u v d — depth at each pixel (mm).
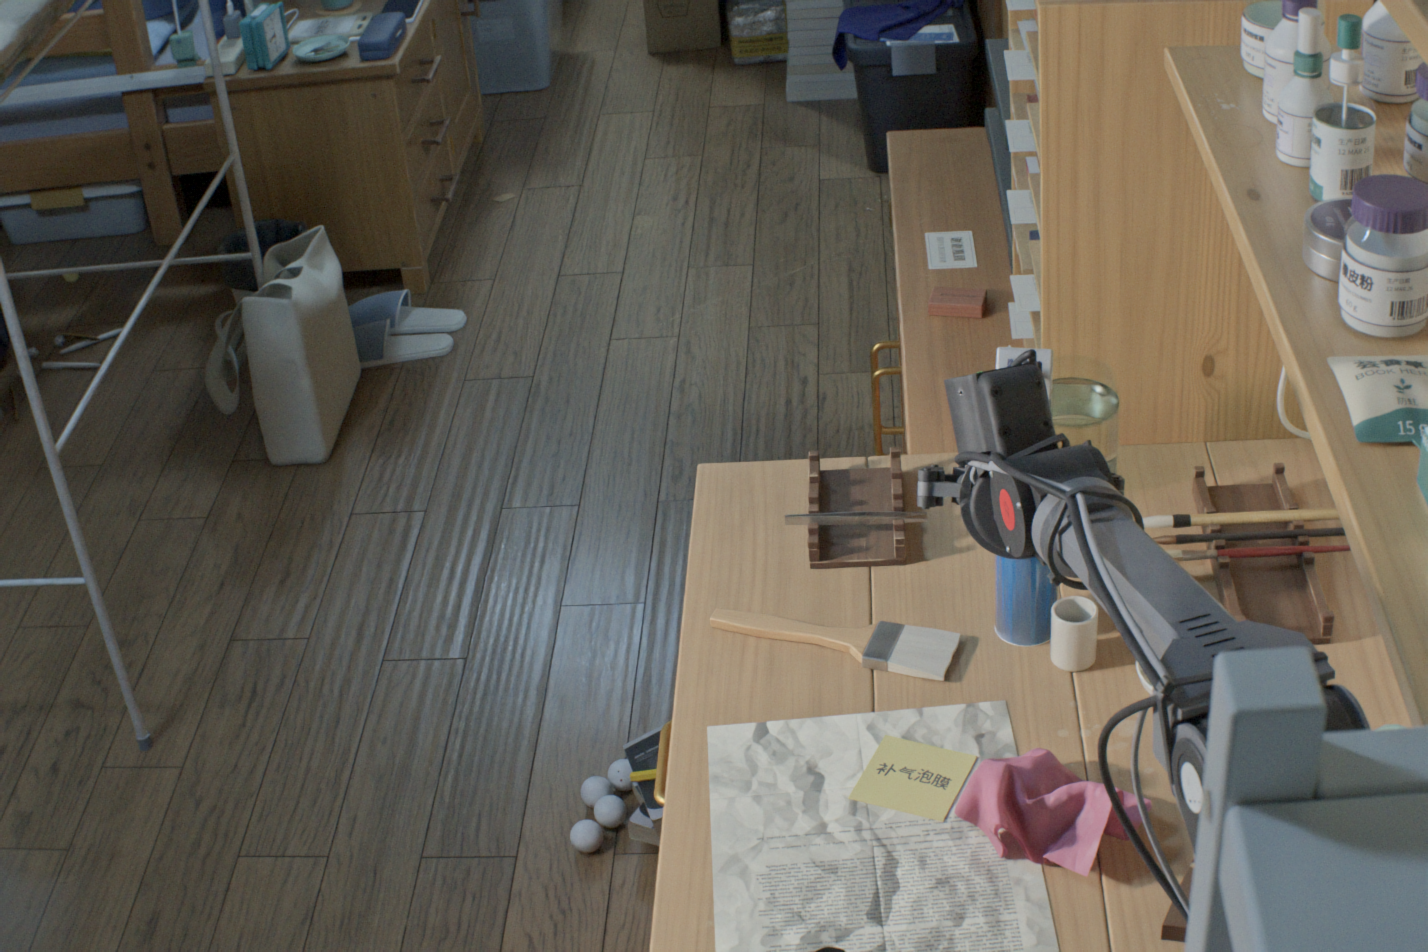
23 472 3399
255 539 3159
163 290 3950
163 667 2892
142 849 2559
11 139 4060
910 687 1568
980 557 1705
